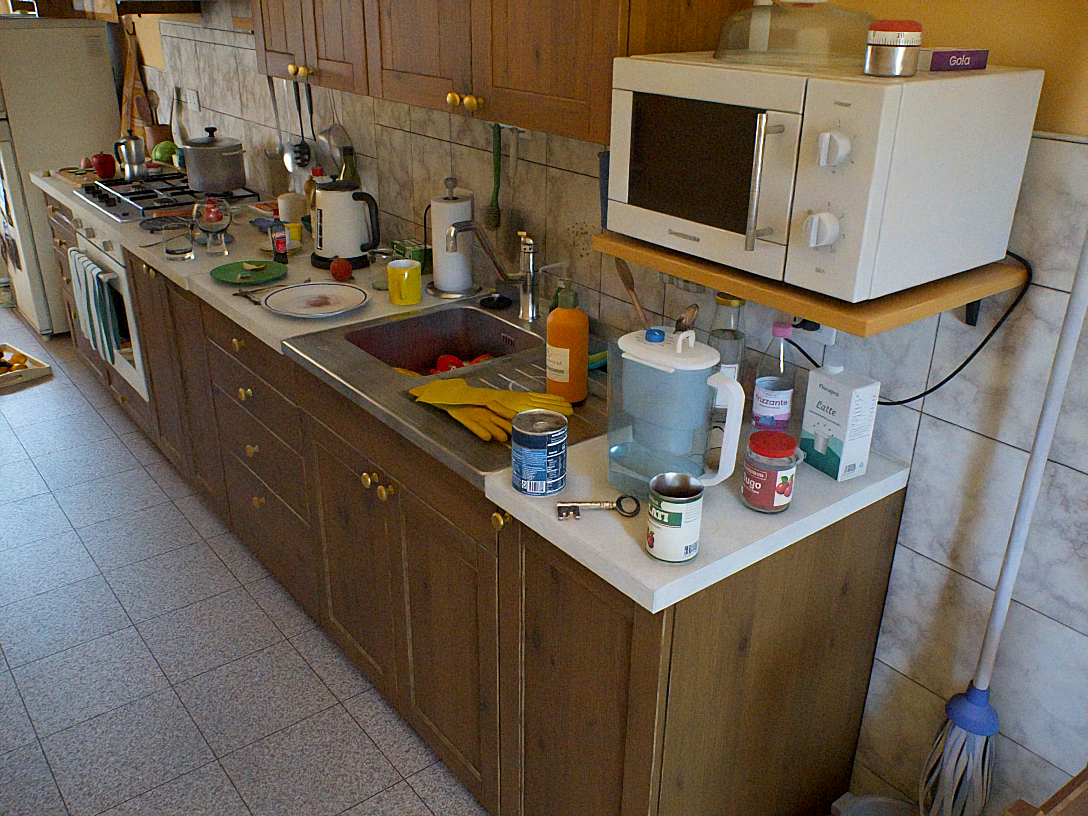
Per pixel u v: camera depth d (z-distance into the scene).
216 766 2.176
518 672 1.691
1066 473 1.400
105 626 2.636
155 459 3.537
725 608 1.403
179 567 2.900
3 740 2.243
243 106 3.482
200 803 2.079
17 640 2.577
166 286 2.832
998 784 1.627
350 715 2.330
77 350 4.139
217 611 2.702
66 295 4.032
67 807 2.066
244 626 2.642
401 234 2.791
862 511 1.561
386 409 1.800
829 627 1.628
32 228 4.425
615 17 1.430
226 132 3.676
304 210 3.108
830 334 1.661
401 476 1.873
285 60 2.353
